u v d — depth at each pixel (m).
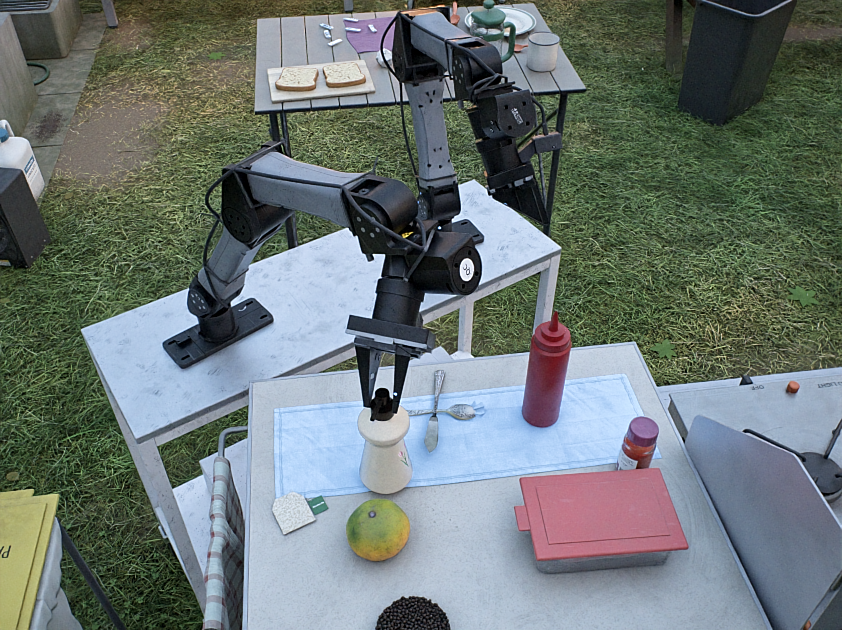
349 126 3.402
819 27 4.135
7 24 3.289
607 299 2.582
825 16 4.241
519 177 1.189
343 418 1.186
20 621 1.103
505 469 1.117
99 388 2.294
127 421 1.265
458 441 1.153
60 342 2.435
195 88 3.664
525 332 2.470
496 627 0.950
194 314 1.341
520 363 1.269
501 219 1.661
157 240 2.821
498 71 1.174
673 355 2.390
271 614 0.962
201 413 1.289
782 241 2.805
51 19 3.753
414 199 0.937
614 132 3.339
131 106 3.538
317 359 1.372
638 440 1.037
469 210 1.685
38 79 3.726
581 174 3.114
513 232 1.628
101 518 1.981
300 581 0.994
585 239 2.811
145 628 1.774
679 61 3.705
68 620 1.307
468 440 1.154
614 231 2.850
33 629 1.113
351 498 1.084
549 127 3.385
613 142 3.301
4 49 3.234
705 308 2.549
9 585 1.138
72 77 3.740
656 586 0.988
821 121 3.403
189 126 3.407
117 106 3.539
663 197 2.996
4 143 2.849
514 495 1.086
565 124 3.411
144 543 1.933
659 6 4.308
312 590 0.985
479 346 2.426
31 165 2.950
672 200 2.992
